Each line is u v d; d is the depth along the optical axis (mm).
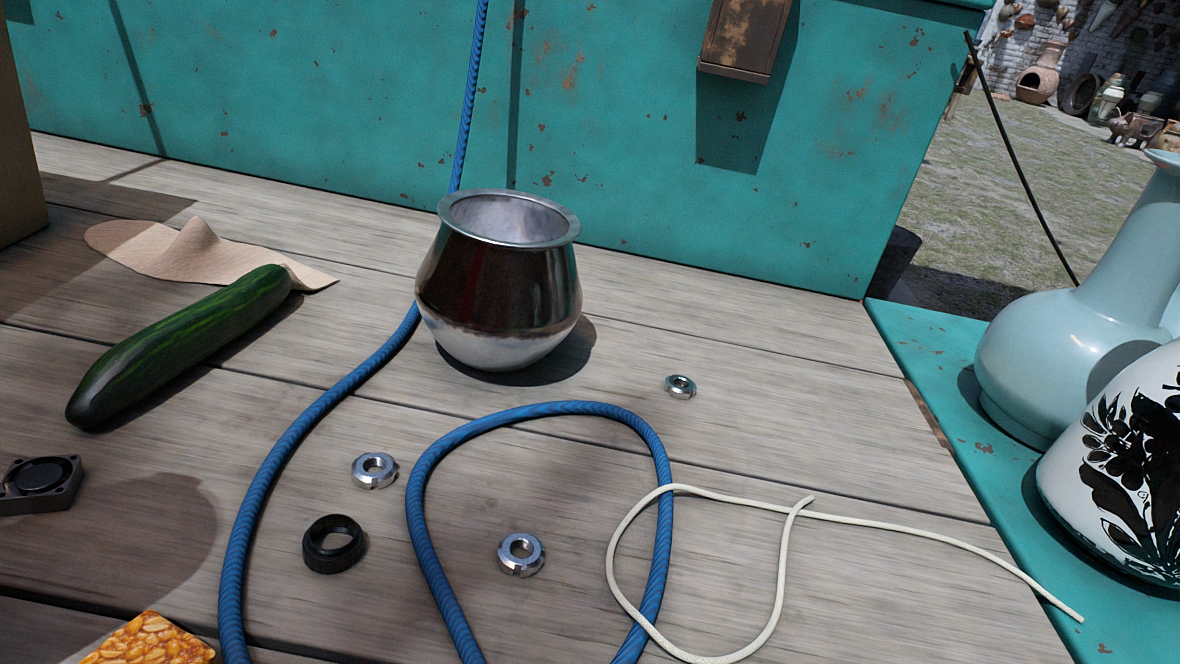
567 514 414
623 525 409
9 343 457
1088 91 10948
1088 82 10970
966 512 487
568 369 553
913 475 513
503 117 719
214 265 589
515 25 675
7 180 544
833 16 645
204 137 761
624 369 568
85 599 314
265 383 469
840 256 758
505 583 363
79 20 712
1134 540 430
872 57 659
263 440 422
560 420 494
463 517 397
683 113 700
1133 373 447
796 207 736
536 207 538
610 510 424
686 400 545
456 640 322
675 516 429
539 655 331
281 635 316
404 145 744
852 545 436
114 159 752
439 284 476
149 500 368
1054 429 547
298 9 687
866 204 728
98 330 487
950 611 403
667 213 753
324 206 745
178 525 357
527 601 356
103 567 329
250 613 322
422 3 673
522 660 327
